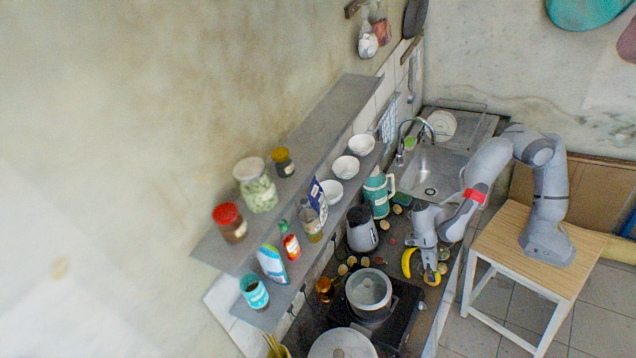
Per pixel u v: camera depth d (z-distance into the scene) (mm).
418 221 1554
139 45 816
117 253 889
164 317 1062
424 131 2279
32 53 666
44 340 802
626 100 2046
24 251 728
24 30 651
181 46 902
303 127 1374
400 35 2030
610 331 2215
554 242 1730
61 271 793
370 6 1663
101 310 892
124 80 806
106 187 827
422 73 2473
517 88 2263
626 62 1937
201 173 1048
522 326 2304
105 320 907
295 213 1516
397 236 1936
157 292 1018
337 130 1323
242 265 985
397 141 2159
